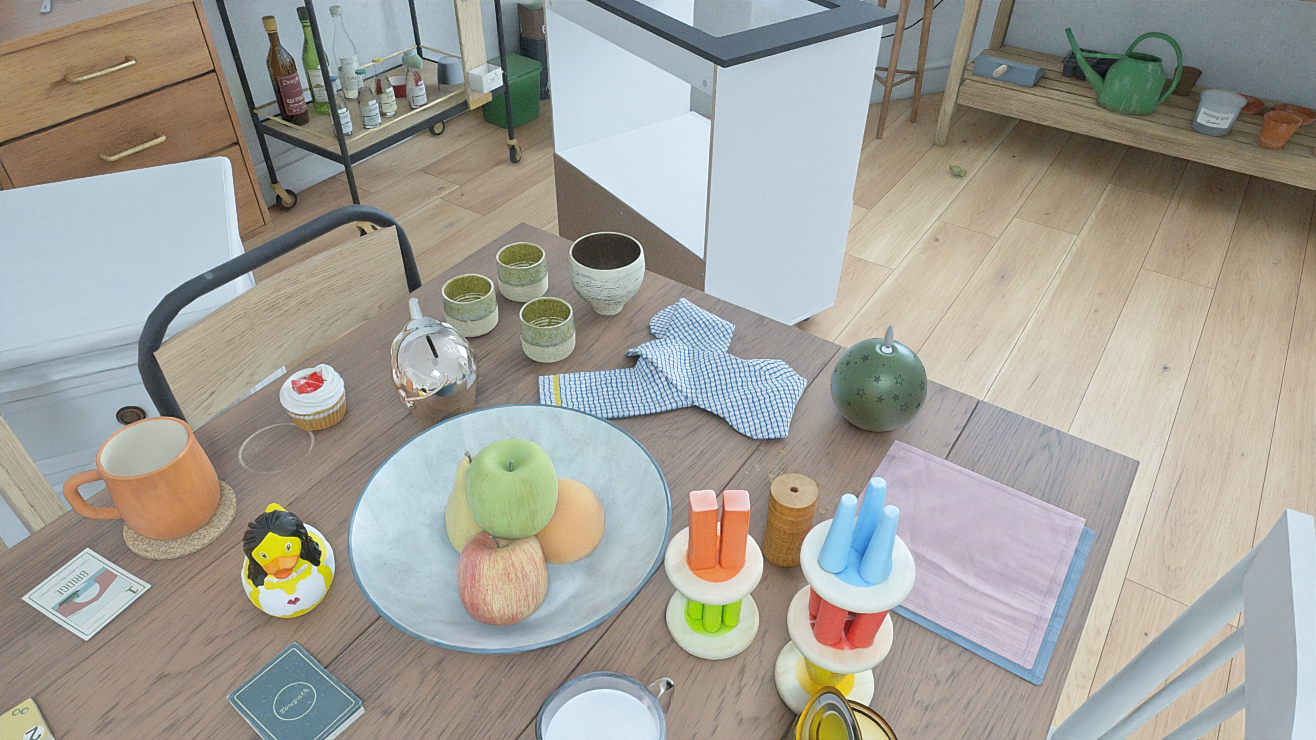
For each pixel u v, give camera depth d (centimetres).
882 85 338.8
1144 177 296.9
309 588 72.6
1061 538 81.7
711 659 71.9
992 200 283.4
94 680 69.8
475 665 71.2
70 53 173.9
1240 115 281.6
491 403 95.8
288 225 266.7
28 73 169.1
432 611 71.1
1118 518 84.0
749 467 88.7
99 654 71.6
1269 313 236.5
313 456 89.2
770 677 70.7
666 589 77.1
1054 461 89.8
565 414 82.7
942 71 346.4
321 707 67.3
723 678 70.5
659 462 89.1
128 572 77.9
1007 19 321.9
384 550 73.5
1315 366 219.1
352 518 71.9
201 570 78.3
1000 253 258.6
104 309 112.7
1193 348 224.3
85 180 139.4
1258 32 287.4
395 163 299.1
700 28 314.6
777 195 191.5
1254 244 264.0
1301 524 65.8
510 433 83.3
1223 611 73.8
